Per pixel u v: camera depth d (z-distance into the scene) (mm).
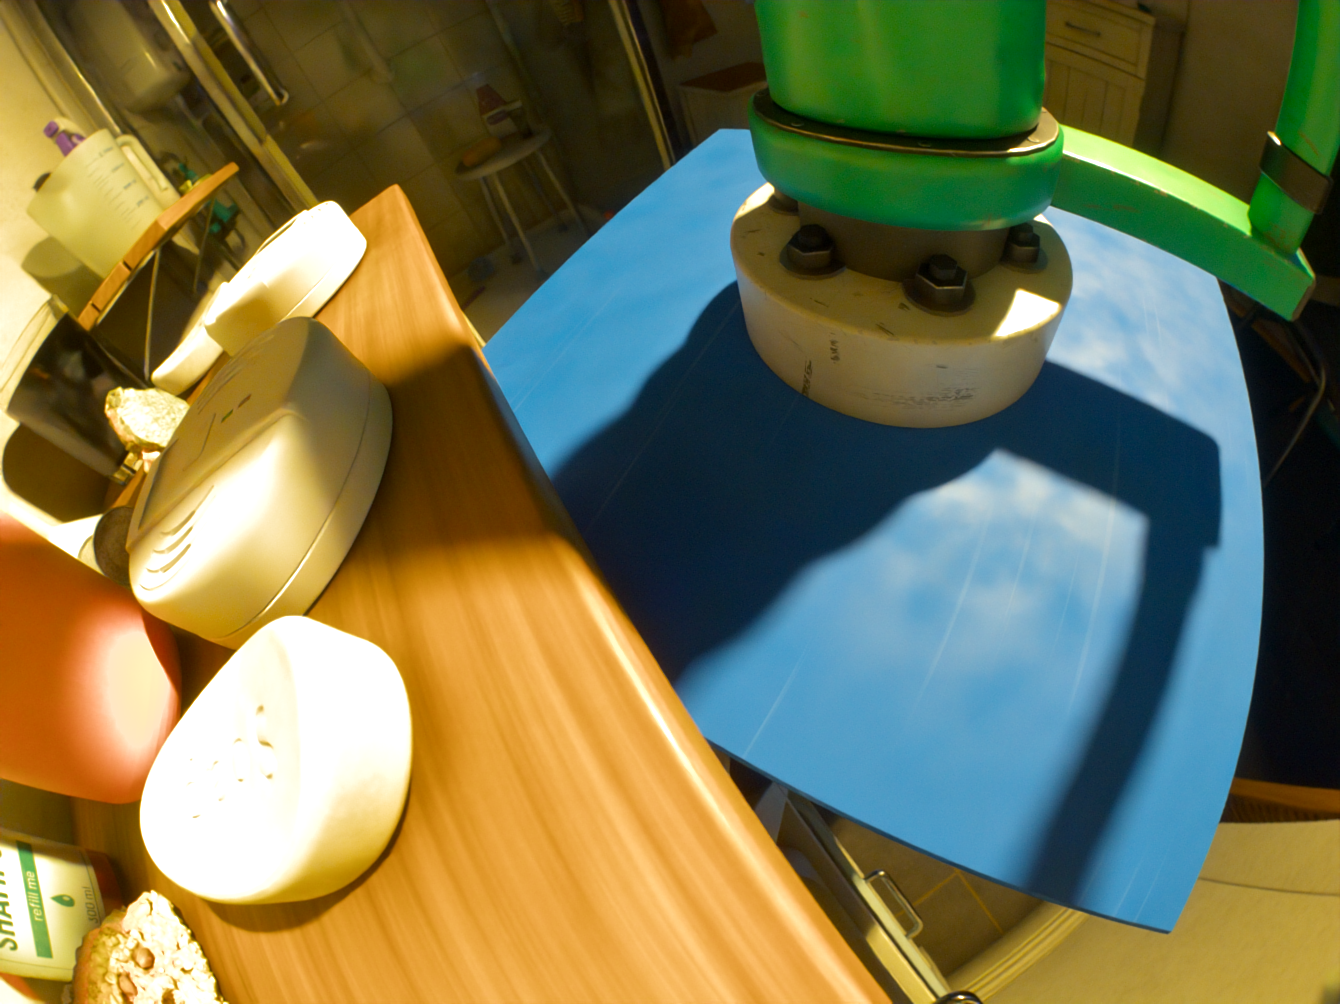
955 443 162
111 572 134
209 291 552
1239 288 83
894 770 118
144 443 170
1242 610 92
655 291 248
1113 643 111
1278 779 319
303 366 104
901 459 165
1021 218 106
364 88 1002
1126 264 177
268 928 67
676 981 54
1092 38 563
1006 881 89
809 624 147
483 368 149
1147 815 79
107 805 98
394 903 69
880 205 114
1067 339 168
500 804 77
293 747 59
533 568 100
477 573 103
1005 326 127
